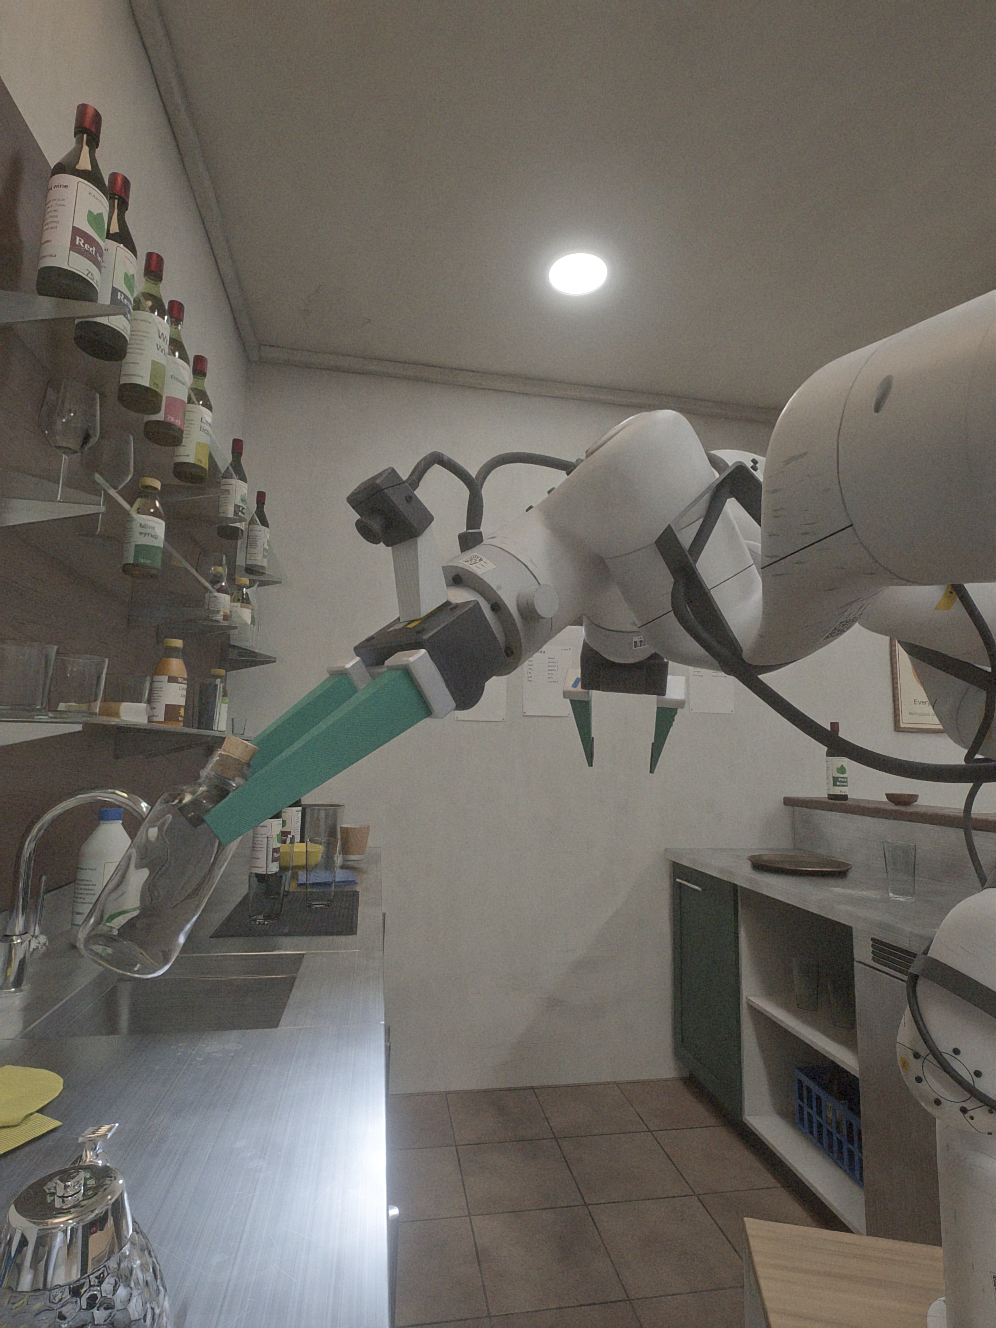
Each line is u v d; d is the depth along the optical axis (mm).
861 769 2982
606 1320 1501
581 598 404
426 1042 2516
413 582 360
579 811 2733
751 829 2854
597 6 1457
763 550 255
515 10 1469
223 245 2113
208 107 1709
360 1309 434
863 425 197
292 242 2156
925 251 2125
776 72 1586
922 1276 681
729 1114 2340
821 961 2270
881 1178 1556
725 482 351
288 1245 488
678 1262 1681
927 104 1653
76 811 1318
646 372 2829
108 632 1429
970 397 166
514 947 2618
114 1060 768
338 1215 521
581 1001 2636
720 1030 2309
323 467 2731
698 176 1874
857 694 3027
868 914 1622
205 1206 528
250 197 1984
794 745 2940
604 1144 2186
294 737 344
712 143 1773
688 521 348
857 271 2219
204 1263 469
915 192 1907
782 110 1678
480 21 1492
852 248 2120
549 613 359
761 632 291
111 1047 801
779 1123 2121
